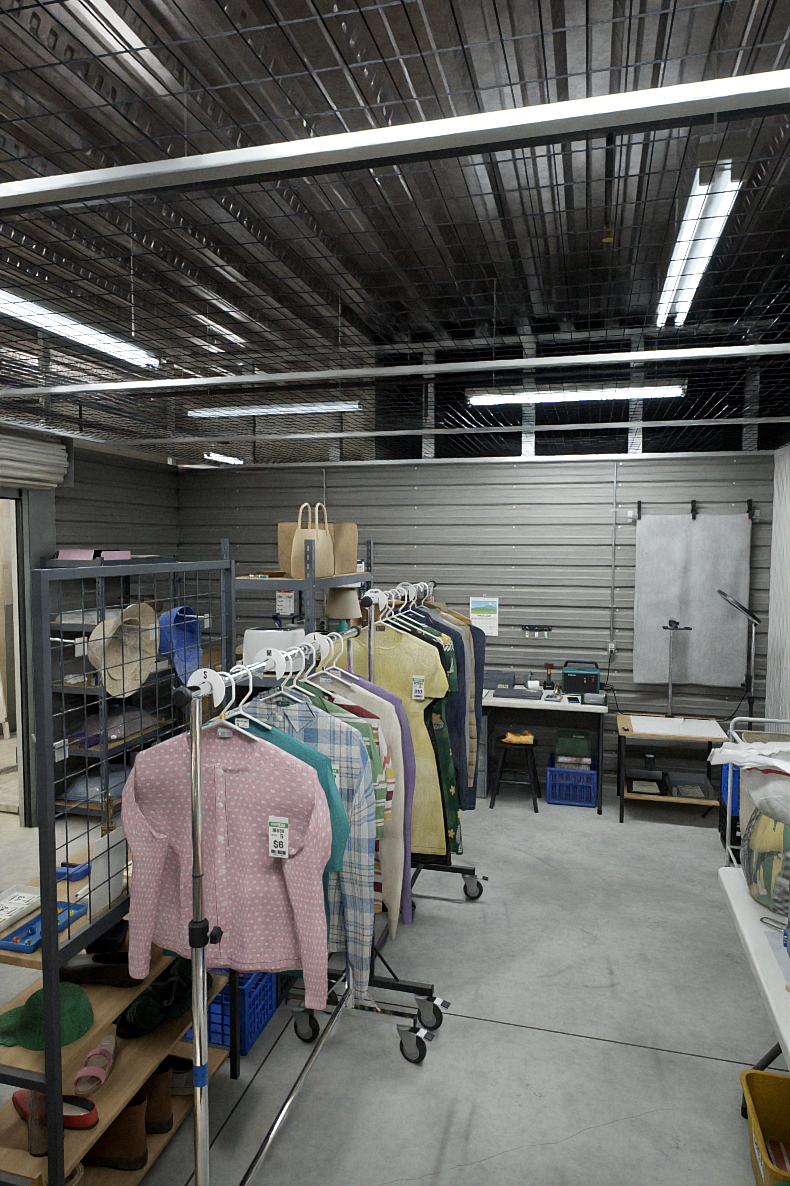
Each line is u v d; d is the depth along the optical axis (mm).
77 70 2473
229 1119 2375
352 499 5985
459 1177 2161
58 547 4990
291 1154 2240
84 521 5225
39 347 4854
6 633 7064
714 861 4310
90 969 2034
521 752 5762
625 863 4279
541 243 4048
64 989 1858
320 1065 2621
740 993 3048
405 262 4235
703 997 3020
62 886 2009
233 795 1703
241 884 1716
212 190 3343
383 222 3751
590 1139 2300
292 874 1665
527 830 4764
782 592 4894
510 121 1100
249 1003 2672
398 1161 2216
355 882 1996
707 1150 2260
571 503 5555
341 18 2228
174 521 6337
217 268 4226
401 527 5915
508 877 4095
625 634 5510
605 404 8239
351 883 1998
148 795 1772
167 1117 2191
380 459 6132
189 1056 2518
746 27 2243
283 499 6137
